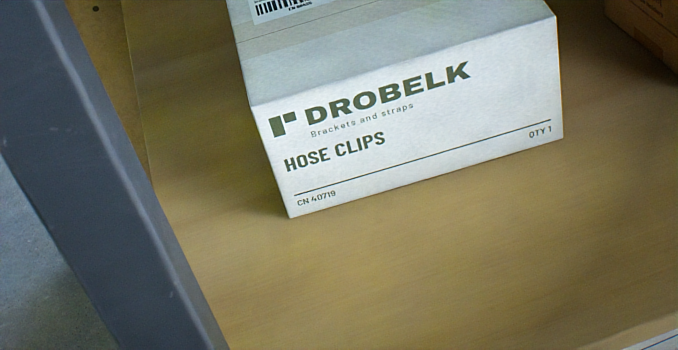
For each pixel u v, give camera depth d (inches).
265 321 21.64
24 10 11.40
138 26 33.78
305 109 21.84
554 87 22.40
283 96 21.61
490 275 20.85
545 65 21.94
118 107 44.35
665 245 20.07
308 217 23.91
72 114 12.45
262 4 25.00
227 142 27.21
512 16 21.54
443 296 20.77
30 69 11.91
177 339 15.61
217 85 29.57
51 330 48.92
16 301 51.36
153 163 27.40
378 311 20.95
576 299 19.68
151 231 14.04
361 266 22.14
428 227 22.50
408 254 22.02
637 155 22.35
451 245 21.86
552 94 22.54
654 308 18.93
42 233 55.30
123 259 14.24
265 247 23.51
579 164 22.68
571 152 23.07
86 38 41.78
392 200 23.55
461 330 19.92
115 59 42.73
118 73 43.22
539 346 19.05
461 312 20.29
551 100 22.65
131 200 13.56
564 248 20.83
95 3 40.83
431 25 22.15
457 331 19.93
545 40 21.48
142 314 15.07
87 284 14.41
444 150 23.22
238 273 23.06
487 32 21.34
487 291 20.52
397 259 21.99
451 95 22.14
